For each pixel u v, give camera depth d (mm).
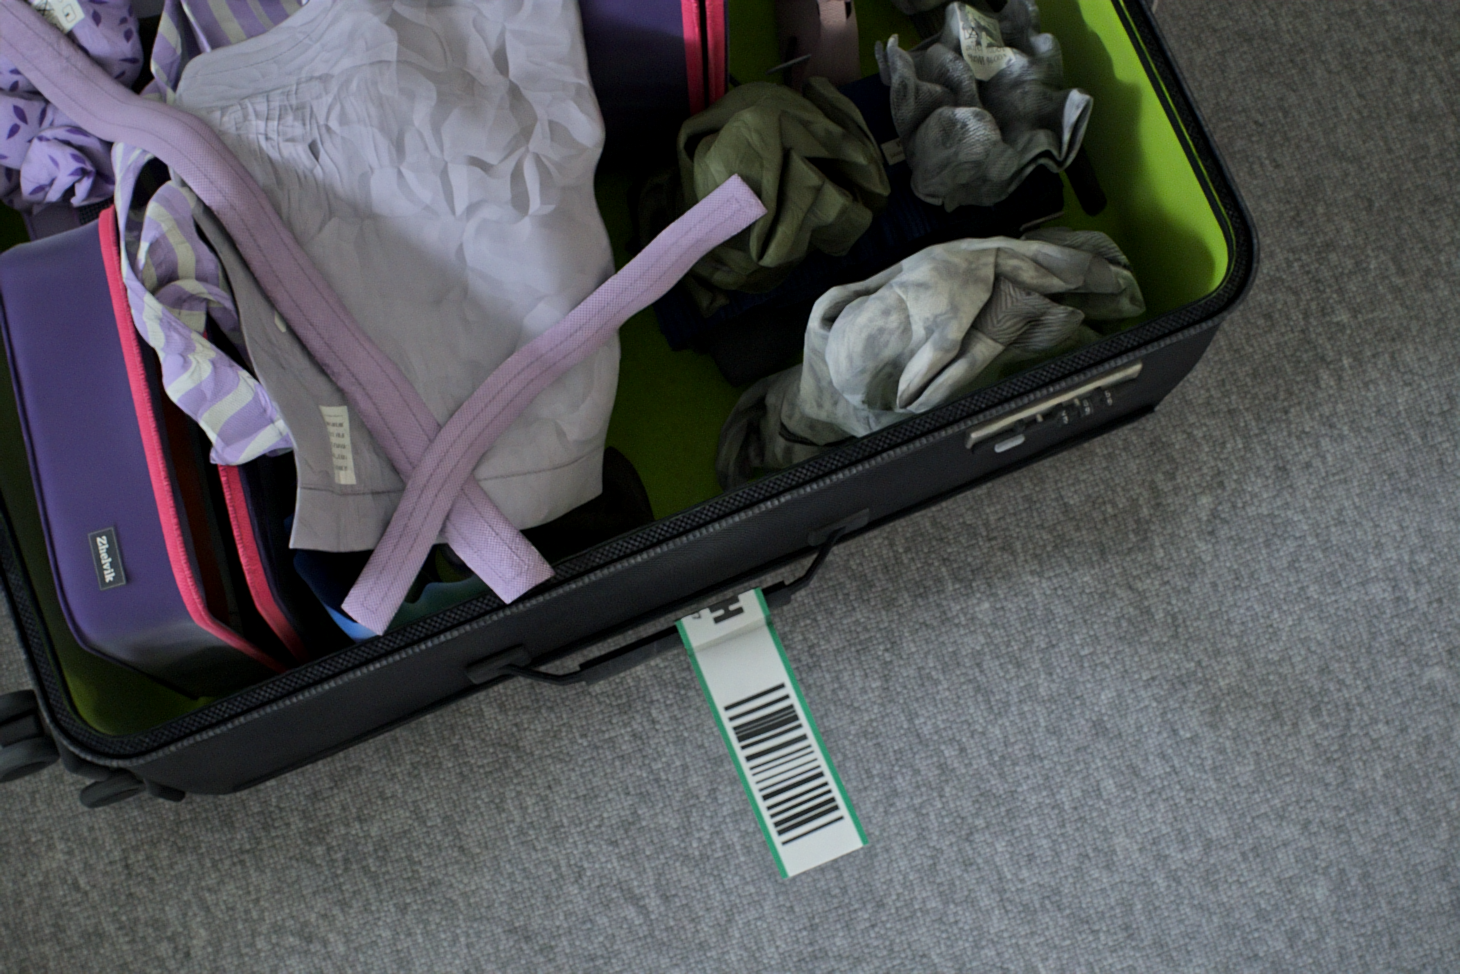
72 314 1147
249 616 1323
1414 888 1419
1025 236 1318
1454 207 1500
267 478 1301
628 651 1302
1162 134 1272
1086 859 1424
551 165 1175
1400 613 1451
